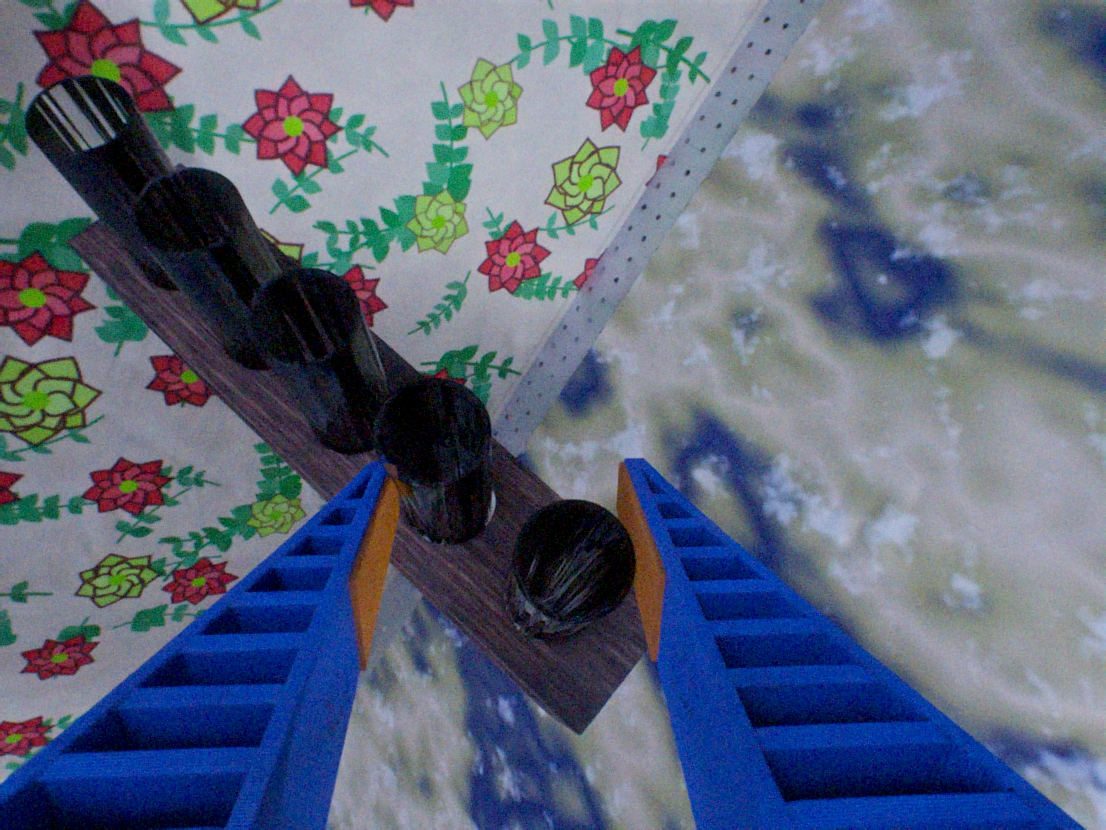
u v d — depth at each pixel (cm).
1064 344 44.9
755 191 63.3
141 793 6.9
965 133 51.6
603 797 62.3
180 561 71.5
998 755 43.2
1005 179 49.1
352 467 17.6
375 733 86.9
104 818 7.0
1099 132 45.8
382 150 56.6
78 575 66.4
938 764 7.4
